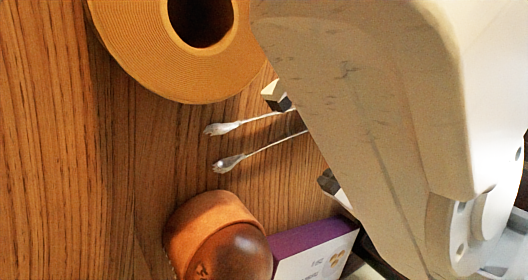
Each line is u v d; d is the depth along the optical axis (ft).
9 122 0.428
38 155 0.467
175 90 0.407
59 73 0.441
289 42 0.270
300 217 1.092
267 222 0.963
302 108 0.354
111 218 0.592
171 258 0.636
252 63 0.475
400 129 0.252
